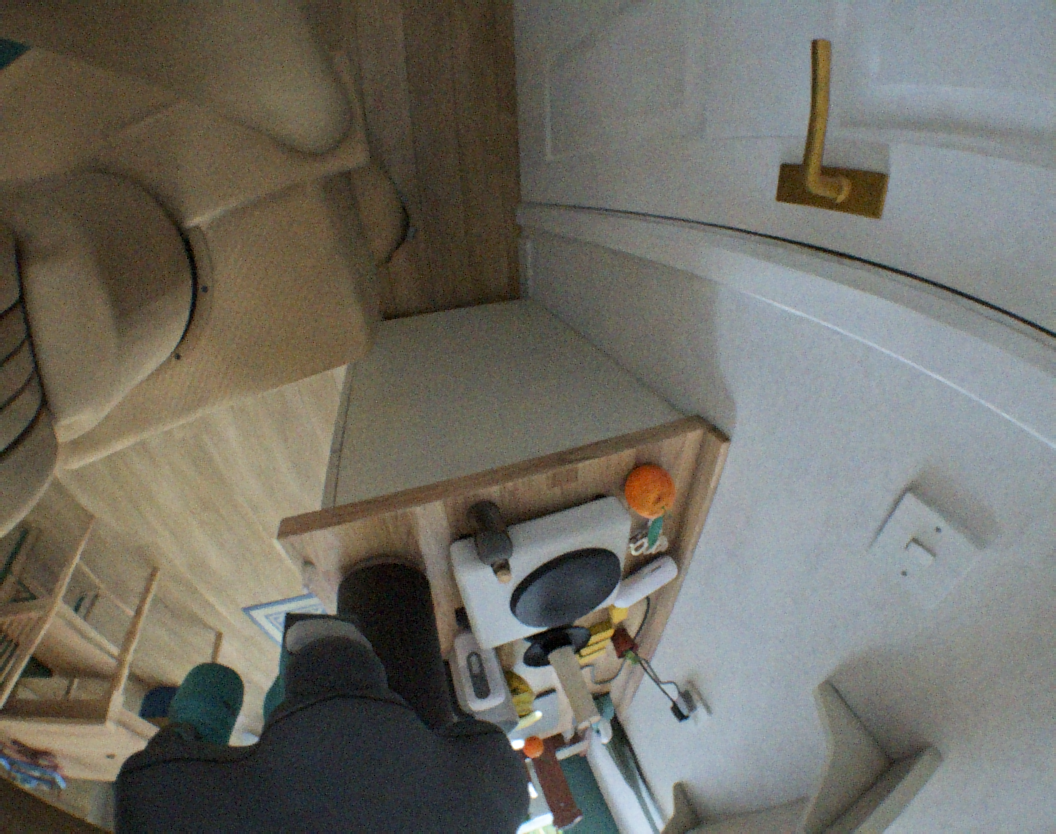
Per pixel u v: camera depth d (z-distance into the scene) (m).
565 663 0.589
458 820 0.051
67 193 0.105
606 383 0.678
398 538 0.425
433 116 0.892
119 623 1.267
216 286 0.229
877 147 0.227
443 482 0.443
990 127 0.142
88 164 0.146
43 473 0.099
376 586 0.383
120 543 1.108
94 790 1.451
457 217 1.060
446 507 0.426
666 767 0.894
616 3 0.447
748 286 0.395
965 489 0.220
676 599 0.706
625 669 0.958
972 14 0.109
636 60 0.465
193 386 0.255
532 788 1.427
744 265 0.392
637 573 0.631
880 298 0.257
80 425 0.142
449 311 1.083
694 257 0.465
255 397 1.096
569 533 0.443
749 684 0.523
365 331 0.294
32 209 0.087
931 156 0.189
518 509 0.468
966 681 0.205
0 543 0.828
